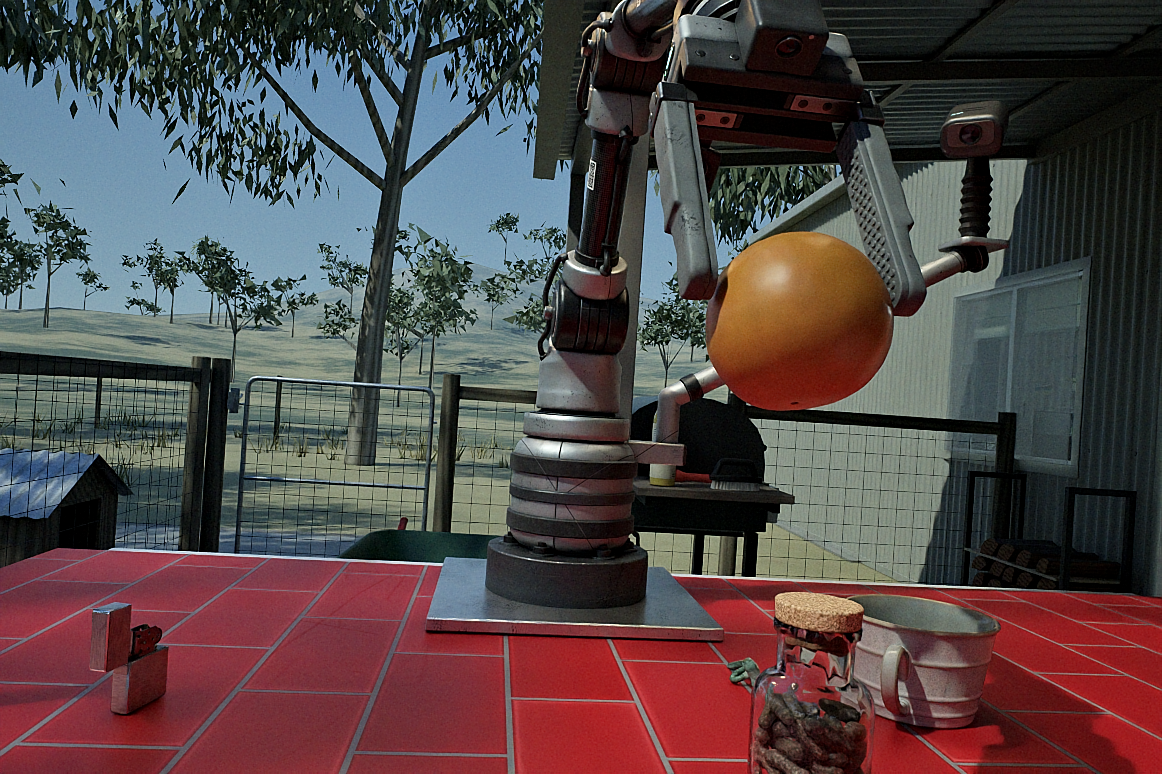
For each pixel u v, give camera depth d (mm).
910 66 3210
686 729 560
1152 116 3726
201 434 4094
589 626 759
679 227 315
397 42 9950
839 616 409
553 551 845
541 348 876
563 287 827
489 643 724
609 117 740
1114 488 3802
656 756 514
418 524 6888
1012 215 4778
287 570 950
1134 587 3642
